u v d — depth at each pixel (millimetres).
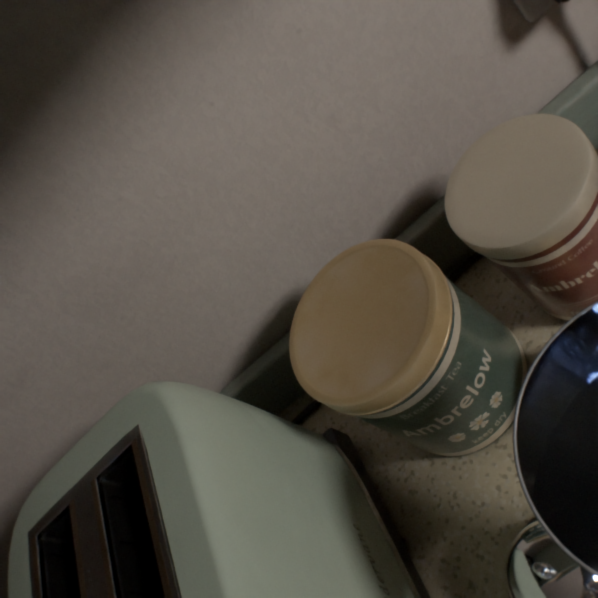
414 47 430
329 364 424
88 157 413
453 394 417
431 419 425
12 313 471
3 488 590
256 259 506
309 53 412
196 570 331
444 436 447
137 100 399
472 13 427
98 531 388
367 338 413
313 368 432
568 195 371
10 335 483
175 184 443
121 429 415
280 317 554
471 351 417
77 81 381
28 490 601
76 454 435
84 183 423
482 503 458
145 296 497
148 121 409
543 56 464
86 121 398
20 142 394
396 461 513
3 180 406
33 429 553
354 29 410
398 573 429
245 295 526
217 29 386
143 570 386
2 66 364
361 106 447
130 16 367
